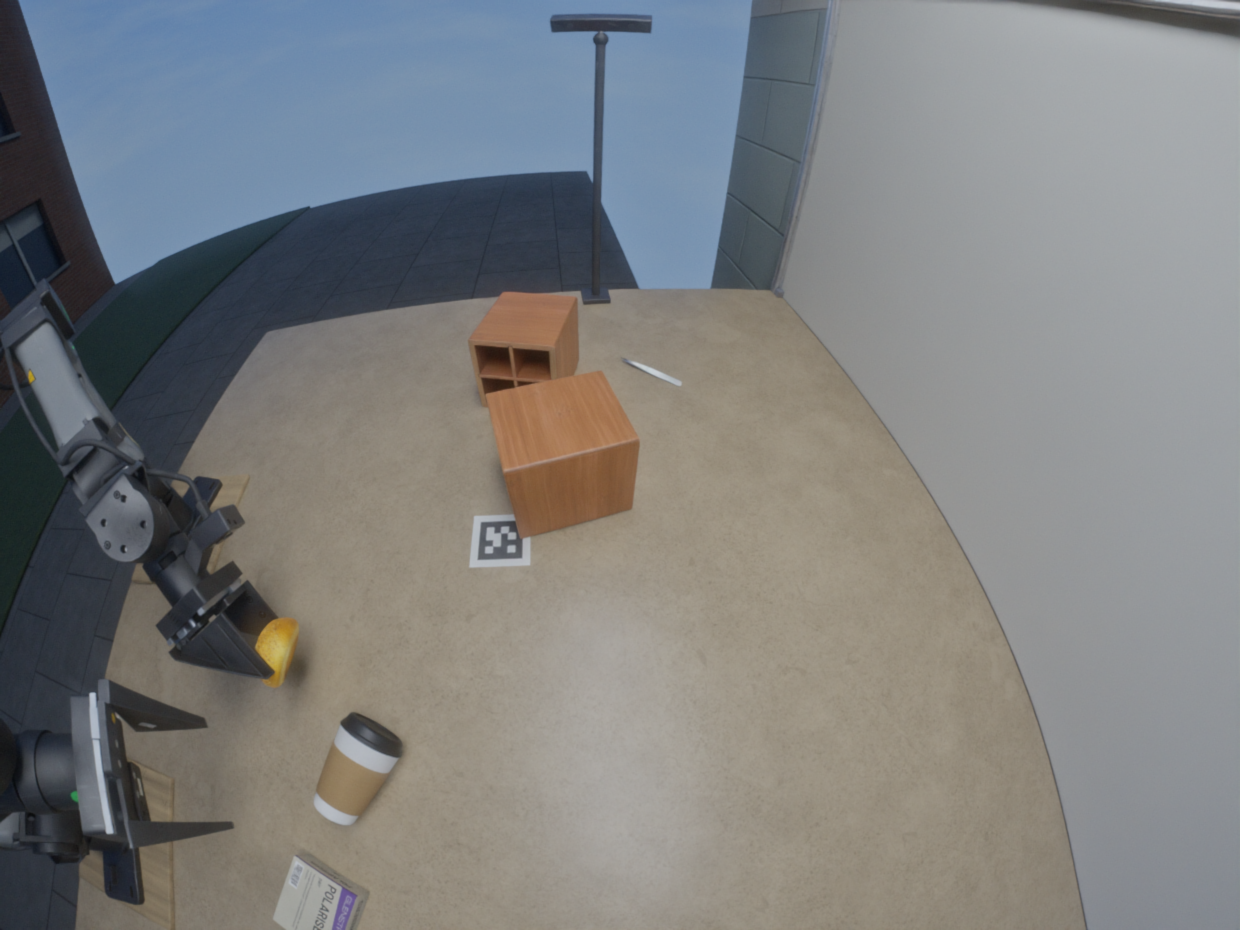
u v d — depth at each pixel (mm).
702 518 540
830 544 515
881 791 306
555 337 575
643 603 461
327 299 2712
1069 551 319
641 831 300
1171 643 156
